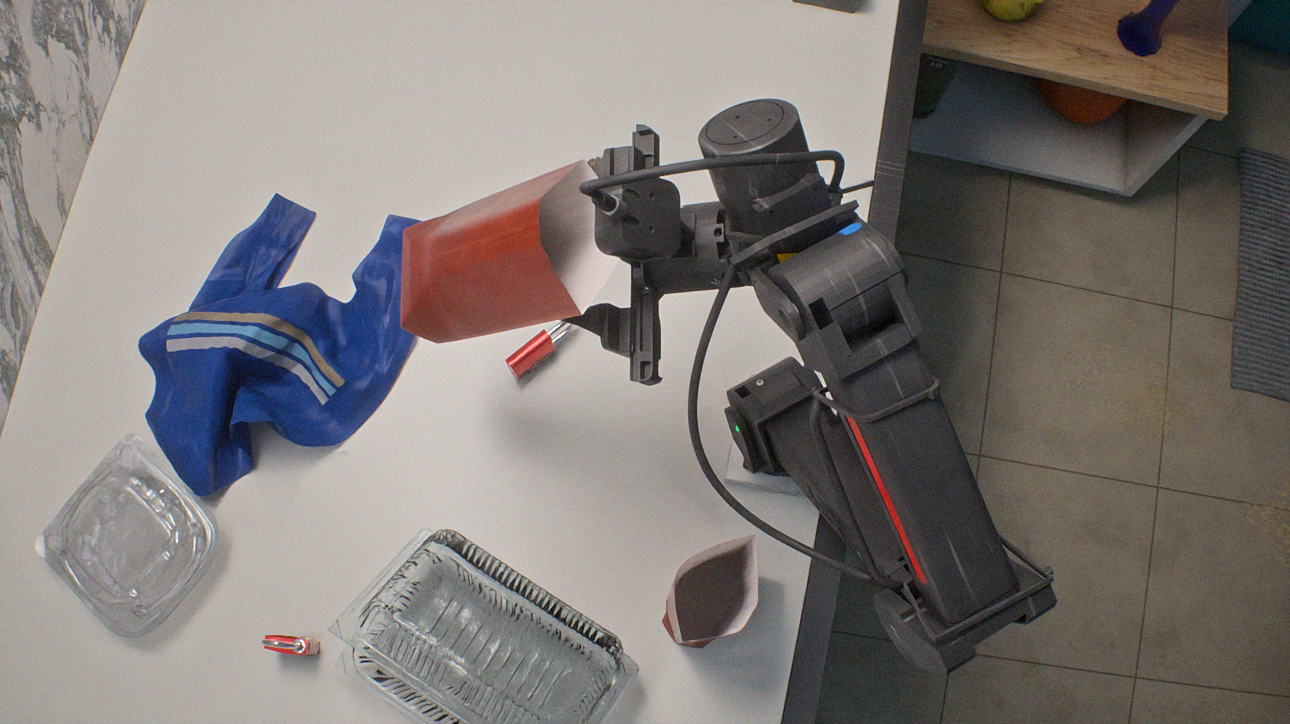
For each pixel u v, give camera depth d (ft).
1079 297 6.809
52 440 3.708
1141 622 6.352
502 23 4.083
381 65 4.041
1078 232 6.908
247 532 3.647
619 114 4.001
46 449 3.700
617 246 2.303
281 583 3.611
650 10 4.101
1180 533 6.475
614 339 2.556
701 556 3.100
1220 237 6.917
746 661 3.573
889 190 3.957
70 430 3.717
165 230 3.889
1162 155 6.145
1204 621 6.353
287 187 3.928
